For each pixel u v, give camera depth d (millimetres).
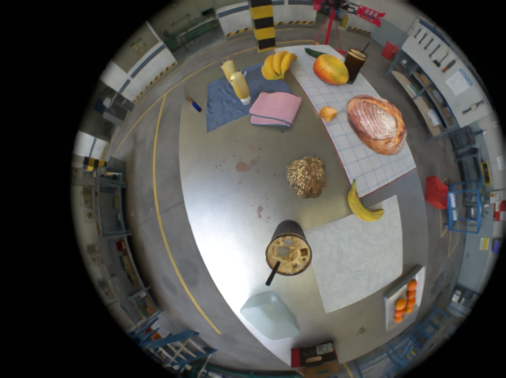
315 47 410
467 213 1131
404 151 345
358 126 299
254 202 325
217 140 344
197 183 330
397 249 307
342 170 335
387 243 310
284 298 294
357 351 232
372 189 329
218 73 386
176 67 1533
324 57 266
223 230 316
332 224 319
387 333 244
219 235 315
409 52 588
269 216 322
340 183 331
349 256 309
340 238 315
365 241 313
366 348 232
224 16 831
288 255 177
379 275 298
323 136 346
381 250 308
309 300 293
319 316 283
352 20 1277
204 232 315
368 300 287
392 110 237
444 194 1066
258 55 398
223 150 341
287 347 256
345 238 314
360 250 310
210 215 320
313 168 297
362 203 326
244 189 329
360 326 268
